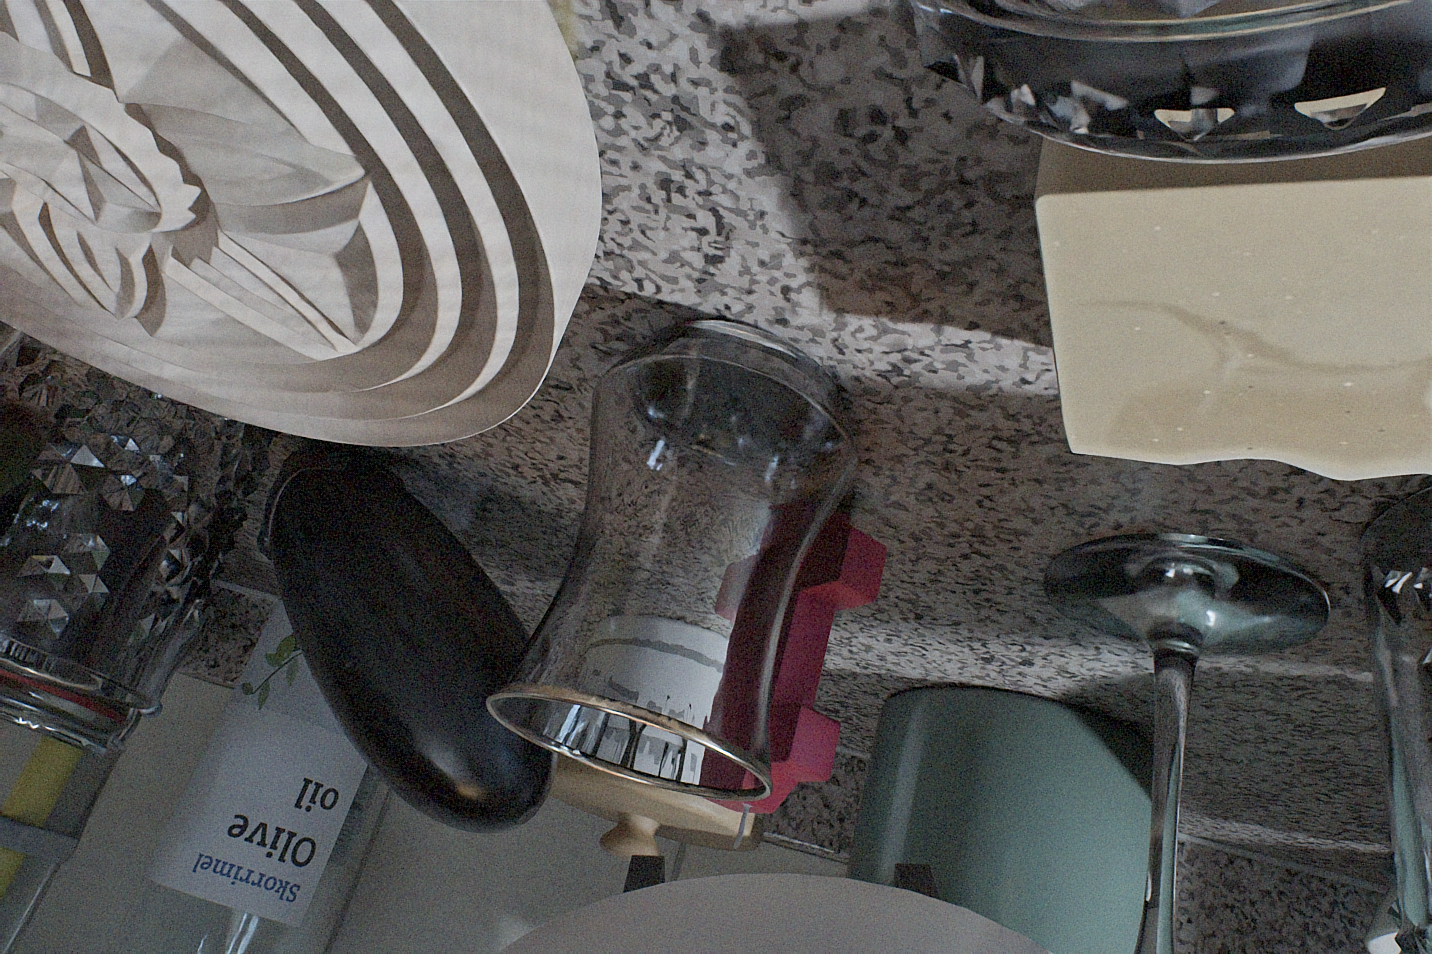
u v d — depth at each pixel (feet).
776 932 0.273
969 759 1.168
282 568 1.002
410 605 0.931
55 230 0.427
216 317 0.471
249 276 0.420
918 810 1.171
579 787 1.249
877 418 0.777
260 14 0.285
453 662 0.911
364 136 0.317
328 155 0.340
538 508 1.117
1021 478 0.794
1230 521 0.765
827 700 1.437
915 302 0.649
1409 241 0.404
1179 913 1.486
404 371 0.449
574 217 0.363
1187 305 0.468
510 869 1.609
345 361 0.480
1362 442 0.517
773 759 0.778
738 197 0.610
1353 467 0.536
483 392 0.472
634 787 1.182
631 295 0.727
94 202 0.399
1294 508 0.728
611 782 1.188
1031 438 0.743
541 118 0.324
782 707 0.801
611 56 0.543
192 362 0.509
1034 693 1.191
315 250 0.394
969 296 0.630
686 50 0.527
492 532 1.222
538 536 1.191
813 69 0.515
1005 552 0.907
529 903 1.583
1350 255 0.418
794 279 0.662
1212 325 0.475
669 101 0.560
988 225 0.574
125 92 0.332
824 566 0.847
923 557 0.961
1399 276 0.421
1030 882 1.083
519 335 0.411
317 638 0.947
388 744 0.902
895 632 1.144
